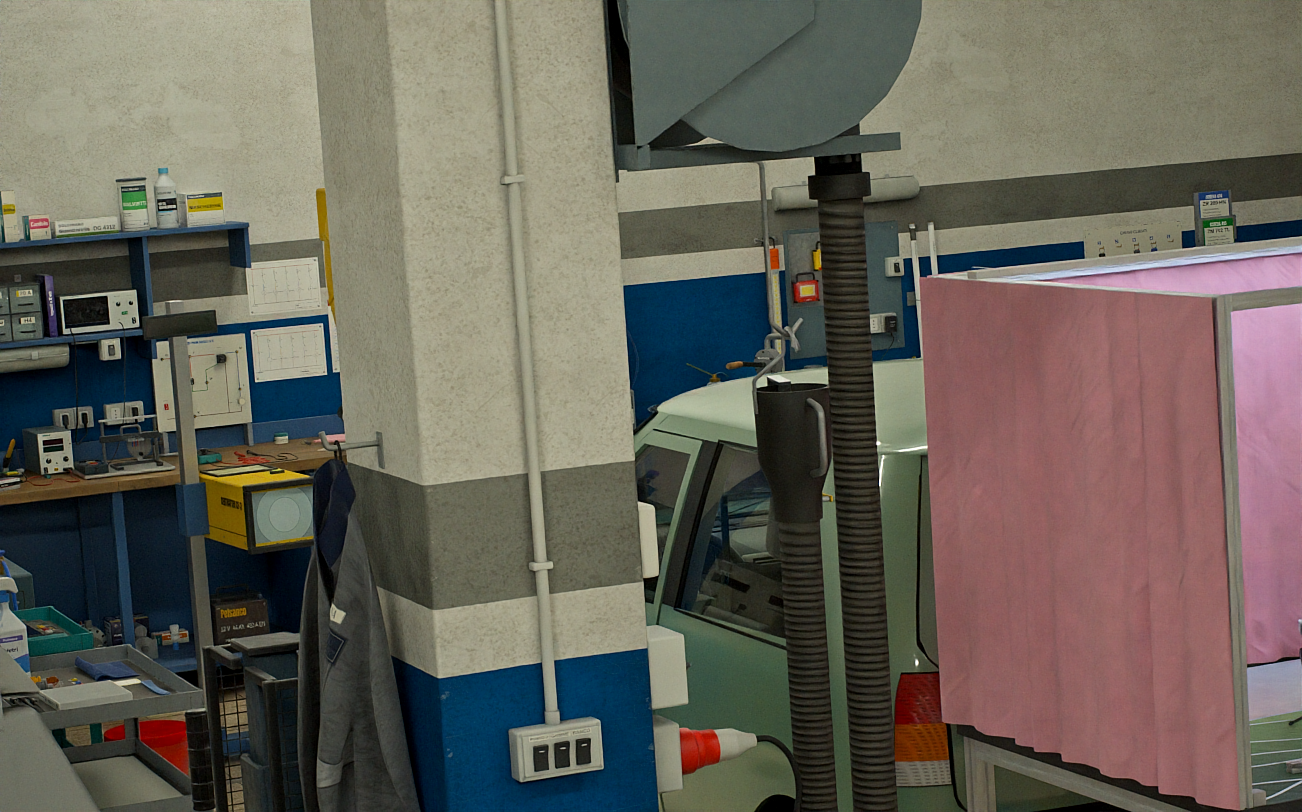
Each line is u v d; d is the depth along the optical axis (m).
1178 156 13.794
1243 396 6.776
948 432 6.353
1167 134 13.762
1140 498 5.746
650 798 4.984
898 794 6.790
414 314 4.754
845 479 5.163
